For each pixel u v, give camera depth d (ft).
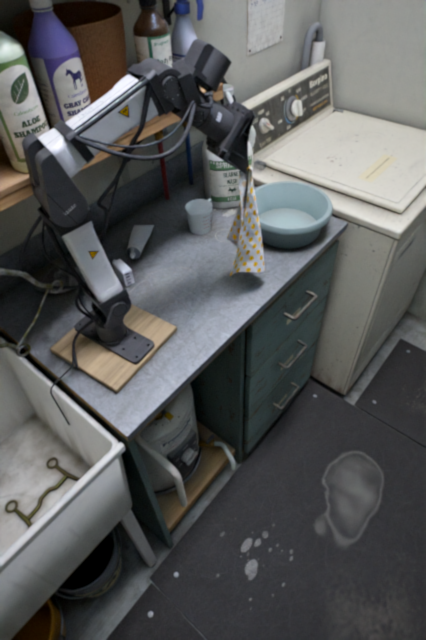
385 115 5.711
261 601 4.571
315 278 4.337
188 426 4.507
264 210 4.370
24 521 3.462
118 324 3.029
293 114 5.323
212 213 4.451
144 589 4.715
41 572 2.815
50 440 3.966
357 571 4.726
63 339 3.284
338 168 4.731
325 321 5.457
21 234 3.646
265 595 4.607
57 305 3.610
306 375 5.967
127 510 3.502
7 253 3.611
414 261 5.403
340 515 5.131
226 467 5.620
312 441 5.788
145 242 4.070
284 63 5.418
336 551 4.869
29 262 3.820
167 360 3.168
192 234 4.217
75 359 3.046
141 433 4.158
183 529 5.121
